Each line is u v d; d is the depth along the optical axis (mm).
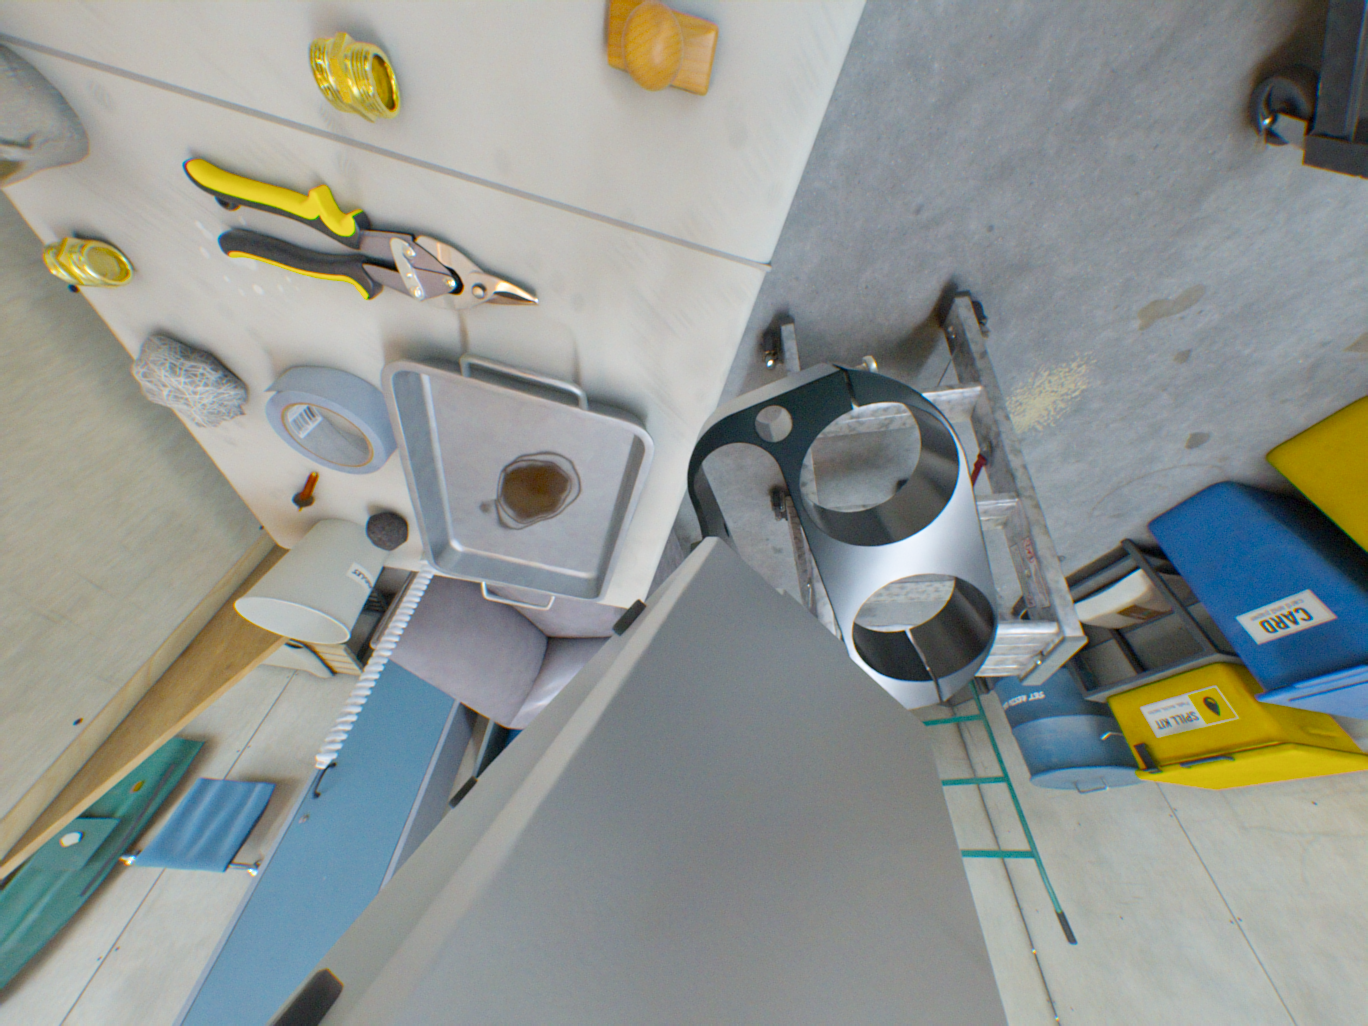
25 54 279
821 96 273
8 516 413
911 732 65
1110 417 1271
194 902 1524
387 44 266
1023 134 825
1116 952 1753
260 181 324
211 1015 1128
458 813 62
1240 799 1518
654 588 1034
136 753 543
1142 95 777
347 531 624
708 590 58
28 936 1370
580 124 288
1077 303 1044
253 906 1262
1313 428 1247
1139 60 746
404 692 1699
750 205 316
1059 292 1028
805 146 292
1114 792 1867
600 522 597
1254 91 758
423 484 521
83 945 1411
